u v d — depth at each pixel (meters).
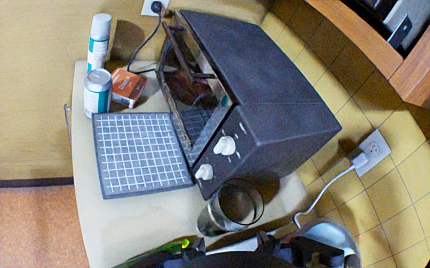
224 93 0.377
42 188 1.084
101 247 0.353
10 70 0.506
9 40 0.432
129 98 0.565
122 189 0.418
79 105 0.527
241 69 0.433
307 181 0.642
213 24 0.529
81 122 0.501
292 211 0.574
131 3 0.548
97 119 0.478
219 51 0.446
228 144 0.360
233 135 0.368
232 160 0.376
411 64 0.095
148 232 0.411
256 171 0.430
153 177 0.466
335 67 0.537
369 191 0.457
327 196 0.576
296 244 0.139
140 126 0.524
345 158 0.527
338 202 0.541
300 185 0.647
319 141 0.456
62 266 0.866
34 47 0.503
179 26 0.501
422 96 0.135
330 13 0.145
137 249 0.380
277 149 0.372
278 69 0.503
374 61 0.120
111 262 0.342
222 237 0.462
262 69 0.469
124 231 0.393
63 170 1.059
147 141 0.510
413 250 0.307
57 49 0.553
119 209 0.417
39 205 1.013
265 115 0.368
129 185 0.430
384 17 0.136
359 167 0.474
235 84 0.391
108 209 0.407
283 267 0.067
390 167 0.407
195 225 0.459
